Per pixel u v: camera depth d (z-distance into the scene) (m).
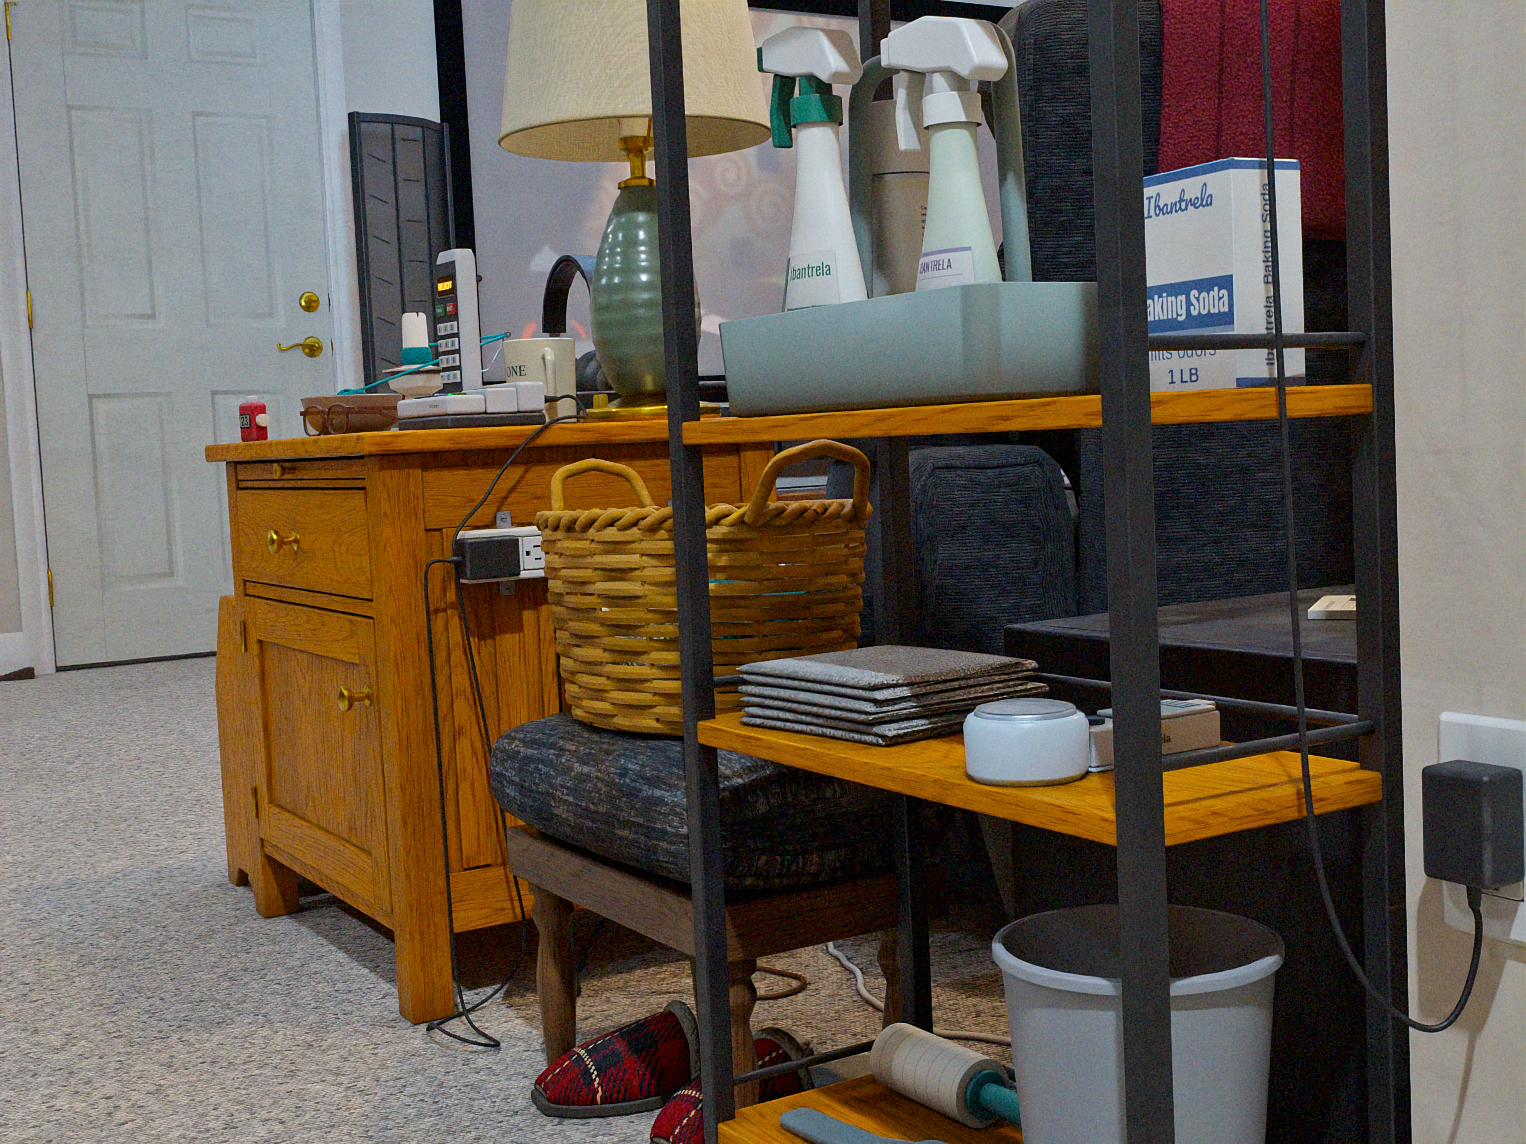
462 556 1.801
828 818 1.389
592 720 1.531
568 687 1.558
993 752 0.995
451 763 1.862
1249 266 0.951
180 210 5.351
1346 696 1.071
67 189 5.187
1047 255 1.787
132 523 5.314
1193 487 1.839
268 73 5.471
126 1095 1.679
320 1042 1.805
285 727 2.173
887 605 1.376
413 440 1.799
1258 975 0.981
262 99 5.464
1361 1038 1.081
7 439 5.119
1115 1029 0.974
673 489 1.279
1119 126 0.871
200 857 2.678
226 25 5.403
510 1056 1.736
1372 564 0.980
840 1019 1.799
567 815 1.493
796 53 1.180
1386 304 0.972
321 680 2.036
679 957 2.042
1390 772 0.987
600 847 1.457
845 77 1.156
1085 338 1.036
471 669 1.865
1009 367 1.010
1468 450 0.926
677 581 1.285
